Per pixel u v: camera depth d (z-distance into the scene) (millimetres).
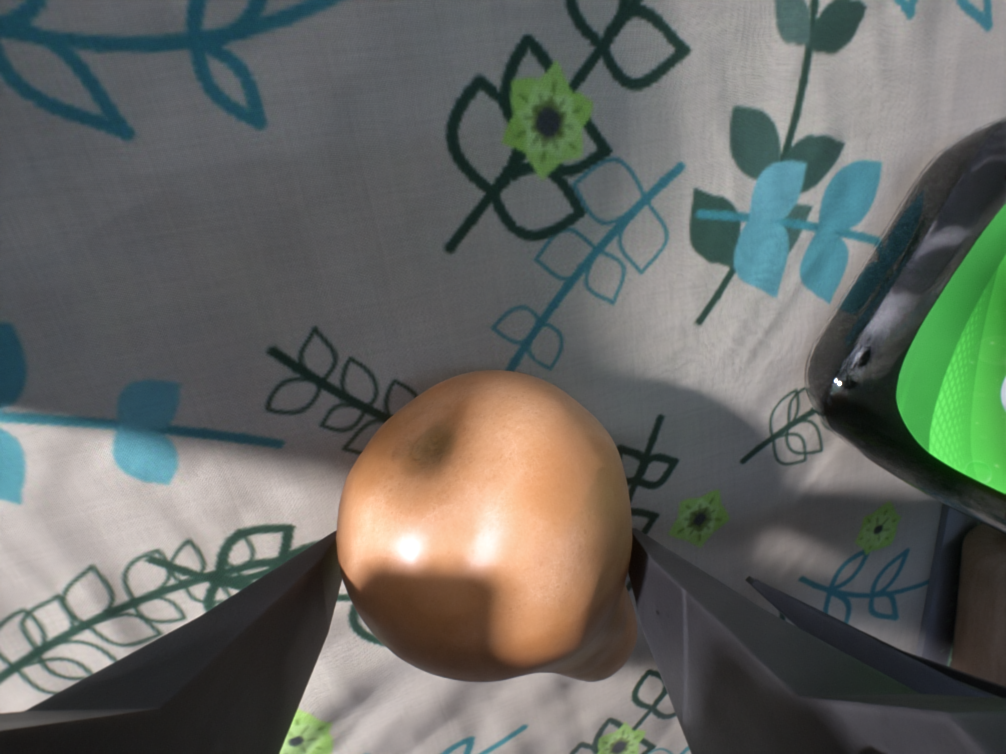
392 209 124
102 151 106
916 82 153
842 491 200
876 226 165
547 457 94
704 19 130
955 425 129
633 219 142
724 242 152
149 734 60
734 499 185
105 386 119
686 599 91
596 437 104
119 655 141
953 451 128
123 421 123
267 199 117
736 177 146
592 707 199
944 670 114
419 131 121
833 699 60
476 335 140
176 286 117
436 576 88
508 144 127
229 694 75
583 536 90
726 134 141
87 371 117
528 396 104
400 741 178
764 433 179
